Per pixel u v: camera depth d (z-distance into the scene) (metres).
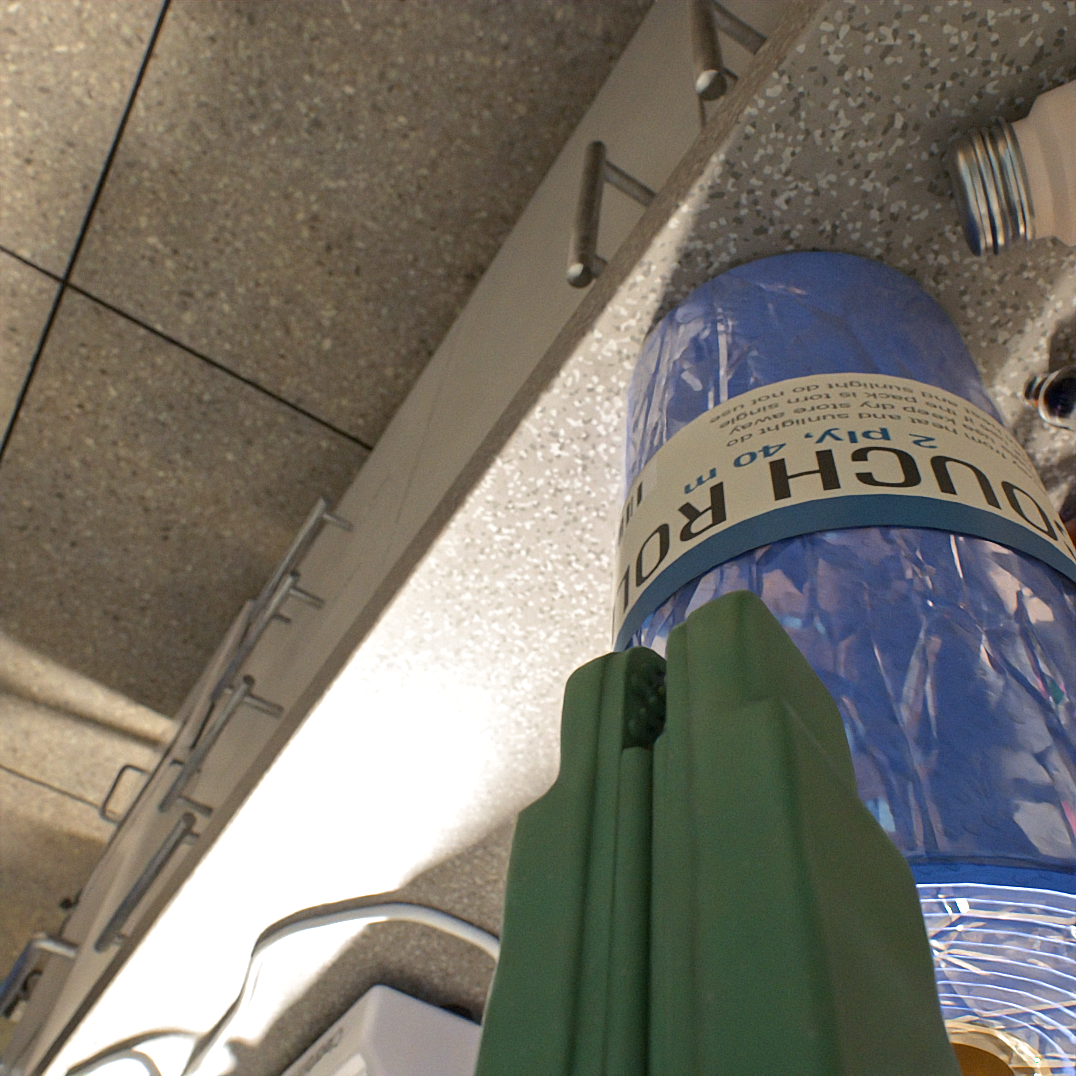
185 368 1.456
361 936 0.647
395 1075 0.615
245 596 1.693
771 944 0.087
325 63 1.205
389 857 0.600
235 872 0.621
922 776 0.187
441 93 1.212
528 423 0.424
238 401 1.479
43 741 1.945
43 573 1.703
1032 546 0.247
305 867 0.612
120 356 1.455
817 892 0.091
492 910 0.620
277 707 0.904
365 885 0.617
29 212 1.344
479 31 1.170
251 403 1.479
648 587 0.274
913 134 0.347
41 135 1.285
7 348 1.464
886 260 0.372
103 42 1.215
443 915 0.622
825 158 0.354
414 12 1.165
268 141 1.263
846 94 0.342
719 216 0.368
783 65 0.339
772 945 0.087
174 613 1.729
